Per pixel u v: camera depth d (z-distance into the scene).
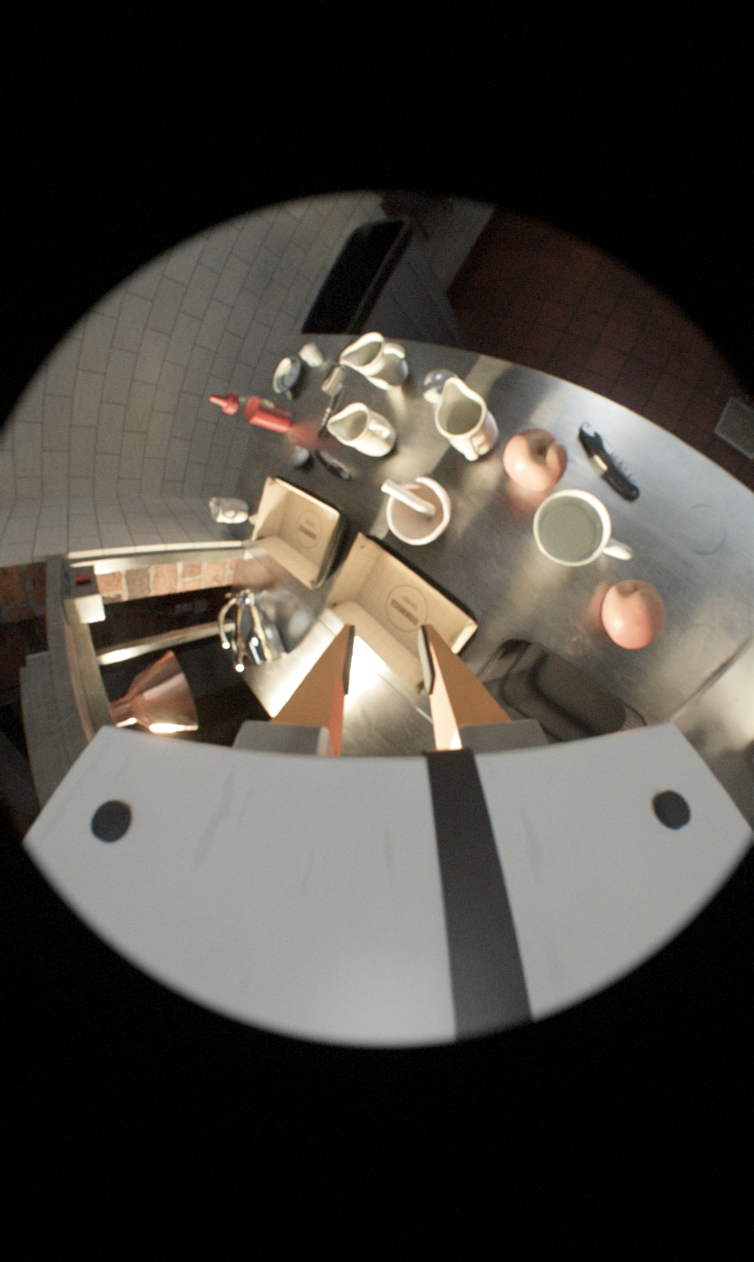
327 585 0.588
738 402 0.498
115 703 0.358
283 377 0.533
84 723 0.224
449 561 0.433
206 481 0.882
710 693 0.239
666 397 0.674
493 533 0.386
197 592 1.459
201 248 0.336
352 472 0.496
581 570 0.329
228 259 0.402
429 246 0.688
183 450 0.741
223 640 0.599
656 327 0.582
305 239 0.466
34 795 0.948
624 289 0.581
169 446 0.695
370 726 0.605
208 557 0.660
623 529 0.287
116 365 0.420
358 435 0.427
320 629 0.628
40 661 0.237
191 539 0.652
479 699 0.073
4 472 0.335
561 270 0.684
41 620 0.763
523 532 0.362
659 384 0.672
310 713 0.068
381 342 0.331
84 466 0.516
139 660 1.335
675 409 0.669
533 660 0.386
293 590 0.654
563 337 0.817
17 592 0.320
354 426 0.409
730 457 0.590
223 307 0.506
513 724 0.060
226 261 0.403
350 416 0.386
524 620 0.386
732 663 0.220
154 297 0.364
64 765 0.182
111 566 0.456
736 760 0.216
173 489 0.799
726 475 0.192
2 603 0.298
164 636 0.692
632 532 0.281
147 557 0.519
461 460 0.385
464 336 0.947
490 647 0.423
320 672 0.085
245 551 0.747
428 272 0.591
